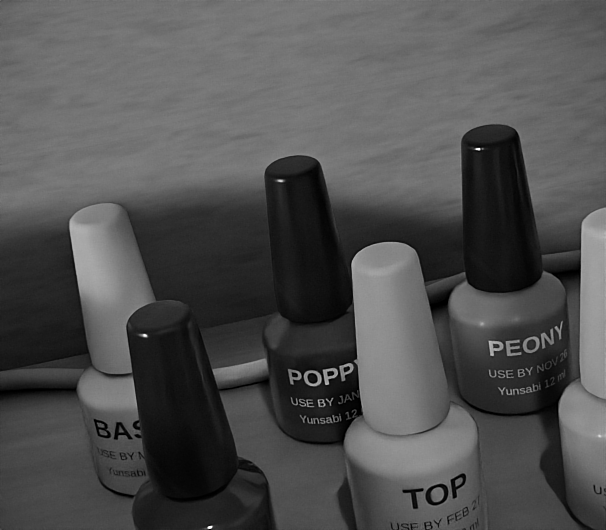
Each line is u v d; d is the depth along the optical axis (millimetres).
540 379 401
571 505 360
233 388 442
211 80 467
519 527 363
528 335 394
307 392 400
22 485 413
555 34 479
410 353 334
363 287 330
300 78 471
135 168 475
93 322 383
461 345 404
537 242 396
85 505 400
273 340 401
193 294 498
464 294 404
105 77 461
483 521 356
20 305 489
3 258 481
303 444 410
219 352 463
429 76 478
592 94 490
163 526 333
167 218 484
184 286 496
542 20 476
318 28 465
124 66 461
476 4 470
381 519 348
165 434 326
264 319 478
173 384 321
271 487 394
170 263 491
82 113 465
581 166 500
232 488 337
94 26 454
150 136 472
